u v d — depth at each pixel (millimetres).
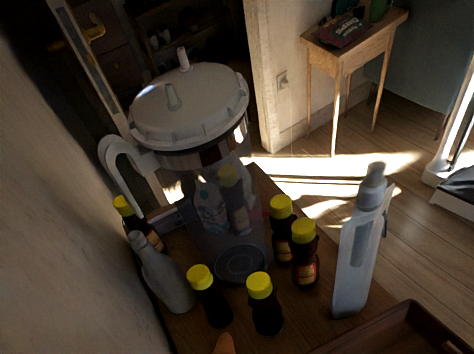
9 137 449
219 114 379
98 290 411
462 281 1504
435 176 1805
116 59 2840
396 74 2028
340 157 2178
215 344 584
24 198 366
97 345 316
